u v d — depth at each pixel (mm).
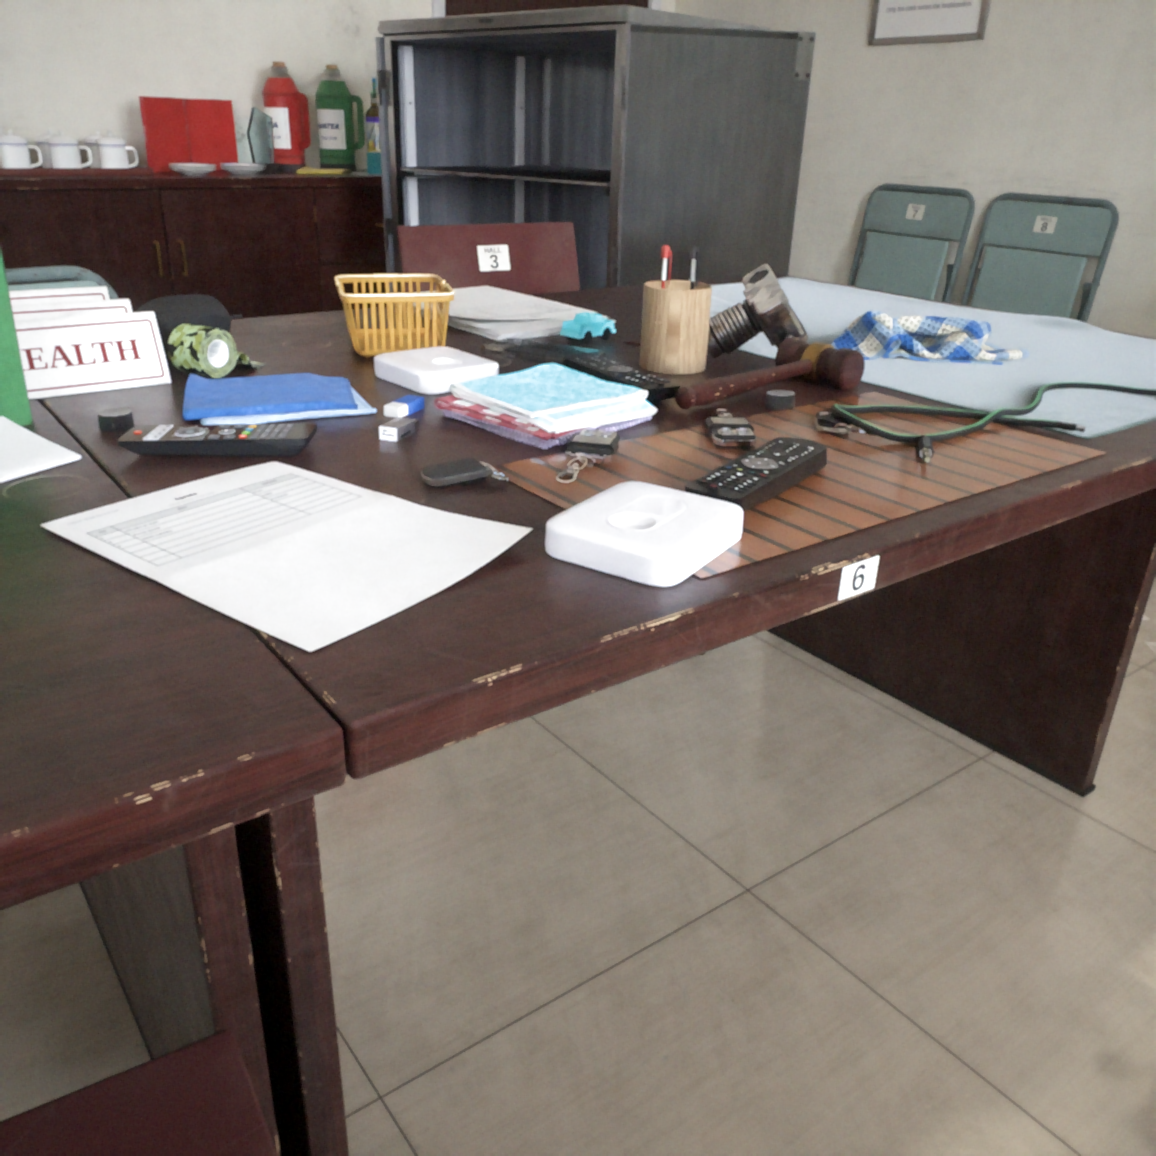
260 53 3421
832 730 1873
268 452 876
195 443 870
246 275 3193
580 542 674
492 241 2084
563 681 577
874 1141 1111
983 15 3257
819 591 699
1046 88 3166
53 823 423
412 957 1337
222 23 3320
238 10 3335
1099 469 916
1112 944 1394
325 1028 820
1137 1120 1144
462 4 3780
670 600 637
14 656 549
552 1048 1211
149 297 3044
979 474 888
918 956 1363
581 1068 1187
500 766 1739
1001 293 3344
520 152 3301
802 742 1833
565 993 1289
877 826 1617
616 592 646
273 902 759
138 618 595
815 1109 1146
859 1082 1180
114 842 442
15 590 625
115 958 1269
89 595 621
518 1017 1252
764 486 782
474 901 1436
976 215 3448
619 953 1353
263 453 876
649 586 656
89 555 677
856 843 1577
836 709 1941
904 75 3546
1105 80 3022
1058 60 3117
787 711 1929
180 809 456
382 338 1235
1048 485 870
